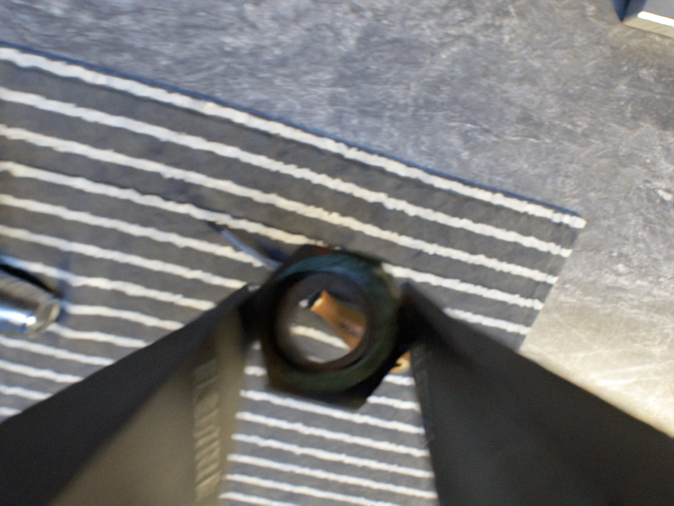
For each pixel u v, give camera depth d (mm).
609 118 218
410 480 298
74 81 202
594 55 207
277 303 74
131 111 207
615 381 276
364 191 225
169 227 228
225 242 232
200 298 243
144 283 239
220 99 208
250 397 269
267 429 278
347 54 203
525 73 209
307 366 71
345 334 222
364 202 227
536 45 204
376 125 215
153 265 235
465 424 57
